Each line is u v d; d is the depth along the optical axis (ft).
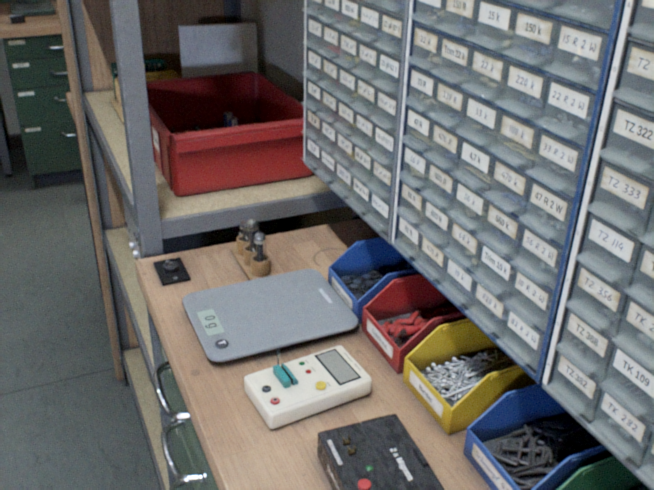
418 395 2.824
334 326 3.170
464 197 2.490
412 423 2.717
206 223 3.943
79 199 11.186
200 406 2.777
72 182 11.758
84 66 5.771
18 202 11.049
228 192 4.161
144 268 3.695
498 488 2.389
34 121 10.929
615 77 1.753
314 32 3.437
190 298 3.347
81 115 5.952
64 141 11.260
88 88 5.865
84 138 6.052
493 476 2.404
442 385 2.798
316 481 2.454
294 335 3.105
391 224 3.043
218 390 2.863
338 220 4.842
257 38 5.714
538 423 2.619
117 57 3.378
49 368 7.505
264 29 5.520
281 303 3.325
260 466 2.510
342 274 3.544
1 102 12.660
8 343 7.871
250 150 4.120
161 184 4.244
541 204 2.113
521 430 2.586
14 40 10.288
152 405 6.467
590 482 2.257
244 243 3.749
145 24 5.826
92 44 5.727
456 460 2.552
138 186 3.665
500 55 2.170
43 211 10.788
